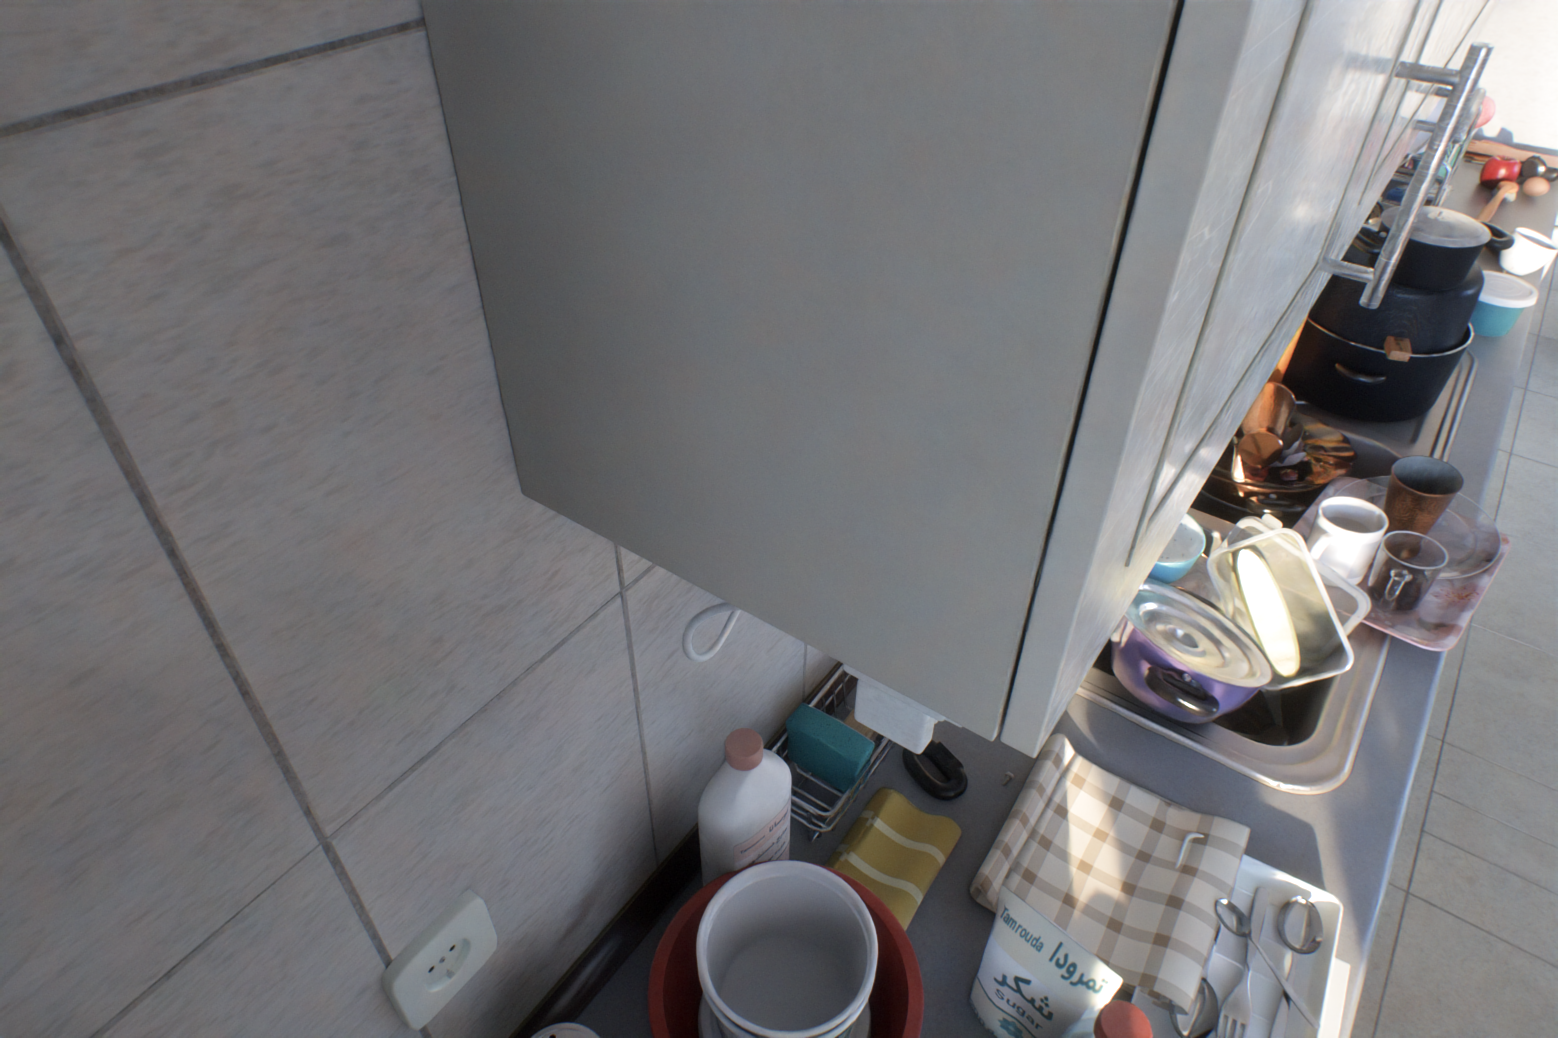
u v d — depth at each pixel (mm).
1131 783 1080
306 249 419
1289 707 1366
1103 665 1311
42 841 424
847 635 476
